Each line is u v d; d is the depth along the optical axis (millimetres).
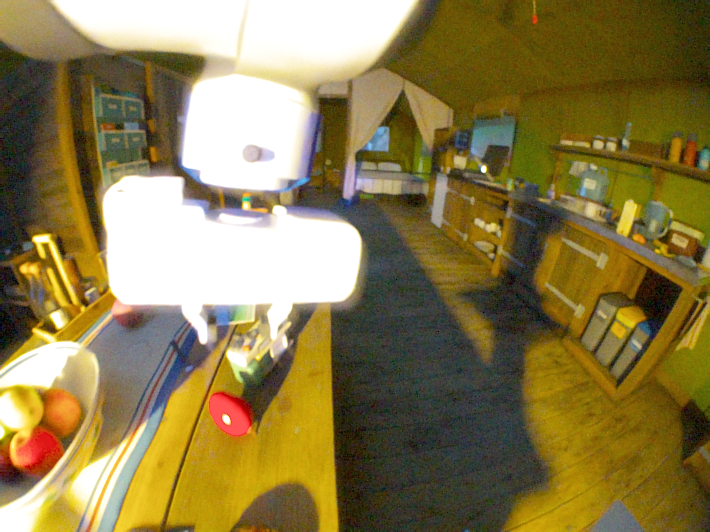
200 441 253
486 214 2760
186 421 275
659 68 670
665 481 444
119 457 197
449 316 1773
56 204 980
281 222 171
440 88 3427
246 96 106
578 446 784
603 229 1093
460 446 902
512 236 2050
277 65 79
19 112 617
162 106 1633
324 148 6272
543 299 1721
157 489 182
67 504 114
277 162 132
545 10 967
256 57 71
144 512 153
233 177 134
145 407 275
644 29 533
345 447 915
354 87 3686
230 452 249
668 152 812
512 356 1384
